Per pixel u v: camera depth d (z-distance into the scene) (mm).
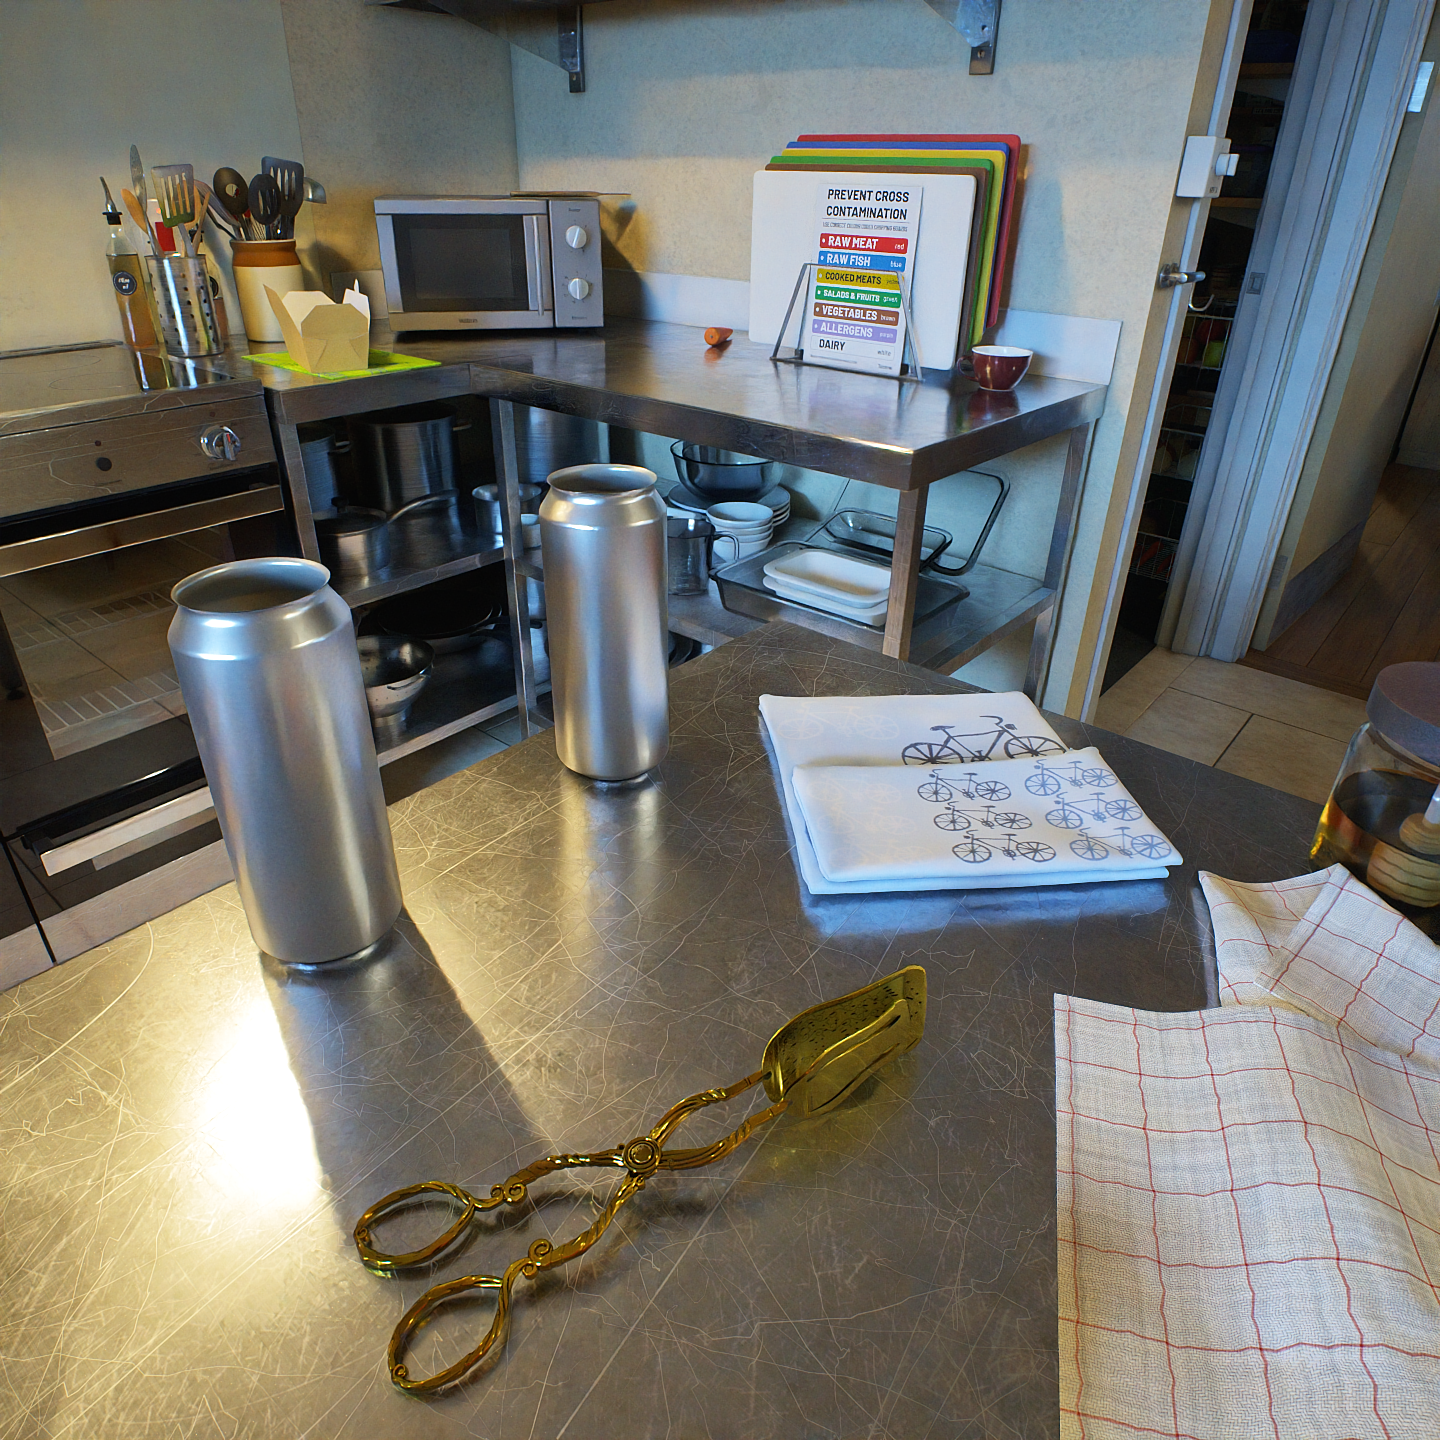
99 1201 325
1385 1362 265
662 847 507
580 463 2261
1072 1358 287
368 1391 276
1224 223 3777
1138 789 564
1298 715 2555
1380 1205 310
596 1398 276
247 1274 305
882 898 474
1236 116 3398
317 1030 394
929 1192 336
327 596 371
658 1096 370
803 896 475
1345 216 2265
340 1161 342
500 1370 282
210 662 347
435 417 2131
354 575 1853
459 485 2257
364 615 2278
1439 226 2704
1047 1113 366
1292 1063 365
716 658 705
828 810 509
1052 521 1873
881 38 1740
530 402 1697
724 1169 343
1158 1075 380
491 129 2335
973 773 548
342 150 2086
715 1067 383
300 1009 404
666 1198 333
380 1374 280
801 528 2155
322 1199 329
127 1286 300
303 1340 288
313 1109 360
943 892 479
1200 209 1619
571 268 2025
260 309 1913
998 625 1710
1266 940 434
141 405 1412
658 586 512
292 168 1848
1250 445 2562
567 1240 318
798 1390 279
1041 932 455
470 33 2213
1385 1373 263
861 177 1649
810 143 1778
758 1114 341
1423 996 410
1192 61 1454
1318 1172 319
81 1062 376
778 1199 333
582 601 499
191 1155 342
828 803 516
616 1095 370
